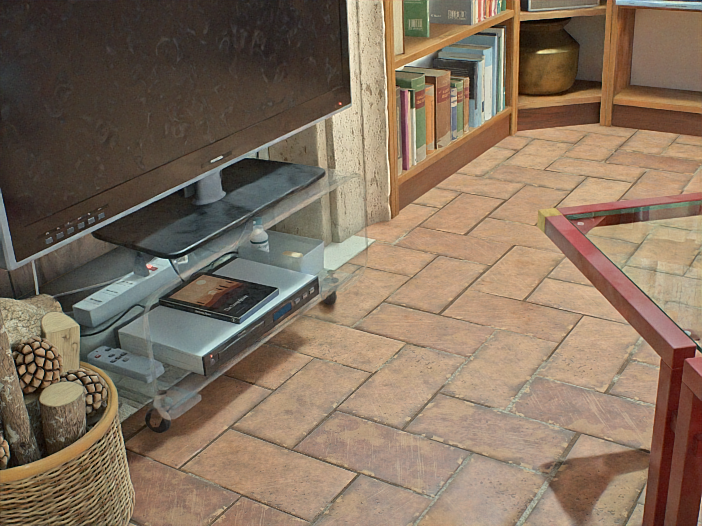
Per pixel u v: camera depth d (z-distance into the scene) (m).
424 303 2.048
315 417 1.671
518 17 2.962
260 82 1.805
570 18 3.108
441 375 1.777
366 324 1.974
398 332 1.936
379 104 2.352
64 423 1.304
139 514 1.451
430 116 2.611
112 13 1.452
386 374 1.791
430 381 1.760
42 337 1.411
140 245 1.587
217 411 1.703
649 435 1.571
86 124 1.451
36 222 1.401
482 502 1.438
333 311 2.034
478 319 1.970
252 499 1.474
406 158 2.526
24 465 1.246
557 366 1.785
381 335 1.931
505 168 2.816
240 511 1.447
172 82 1.597
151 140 1.580
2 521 1.271
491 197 2.609
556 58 3.071
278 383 1.779
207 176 1.738
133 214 1.719
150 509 1.461
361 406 1.695
